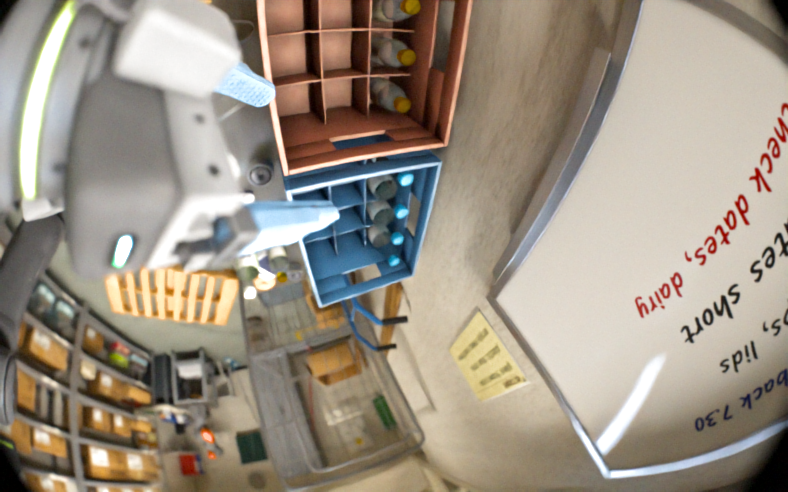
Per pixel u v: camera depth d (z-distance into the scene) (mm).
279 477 786
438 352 876
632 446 186
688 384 129
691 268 145
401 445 2669
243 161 563
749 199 72
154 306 1720
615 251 241
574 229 297
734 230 92
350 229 741
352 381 3304
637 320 215
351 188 726
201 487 1697
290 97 501
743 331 72
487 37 335
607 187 236
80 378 980
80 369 894
